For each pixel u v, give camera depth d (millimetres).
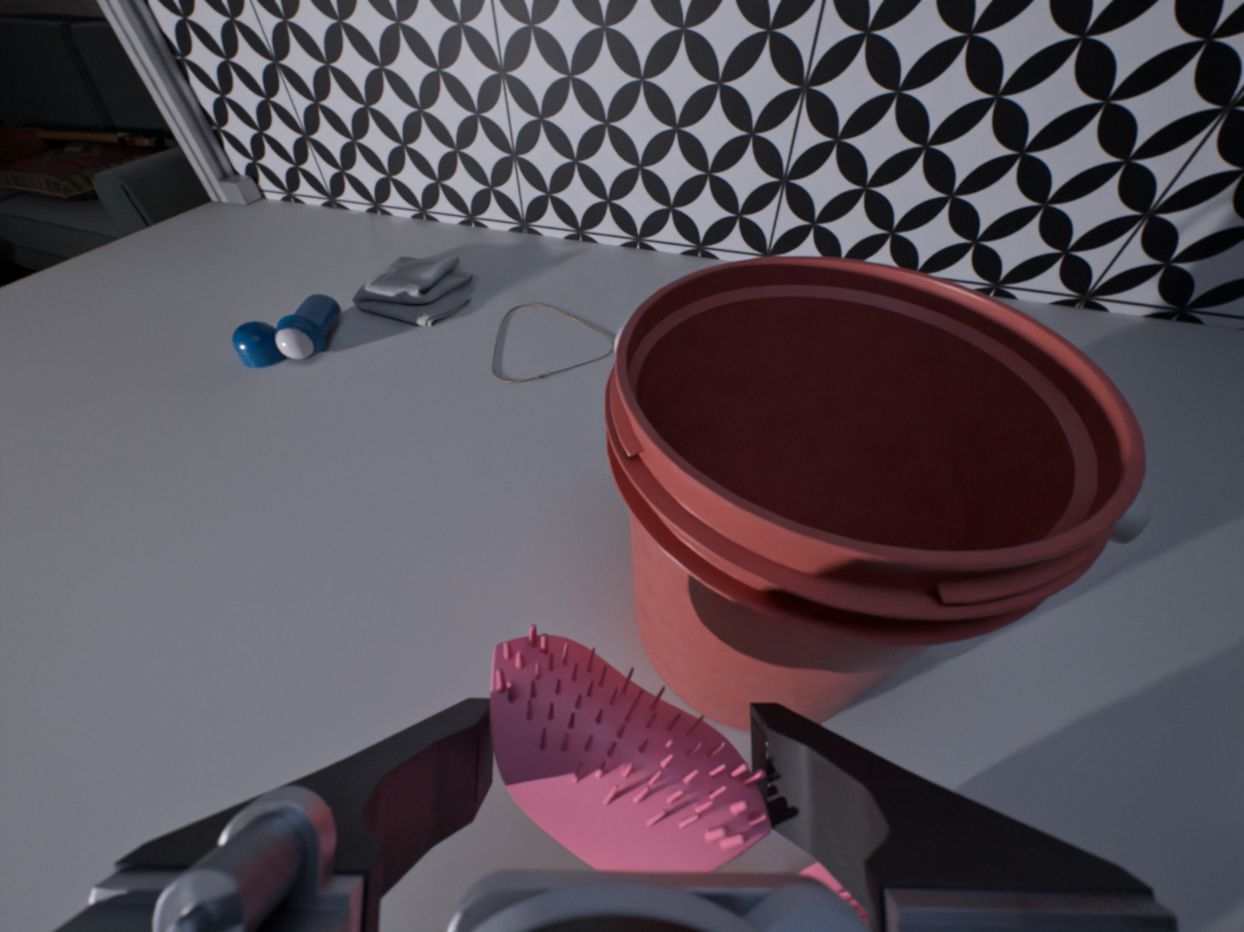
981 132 496
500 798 254
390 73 649
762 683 209
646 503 179
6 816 252
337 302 570
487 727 144
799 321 250
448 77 629
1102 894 75
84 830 248
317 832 75
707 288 230
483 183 714
